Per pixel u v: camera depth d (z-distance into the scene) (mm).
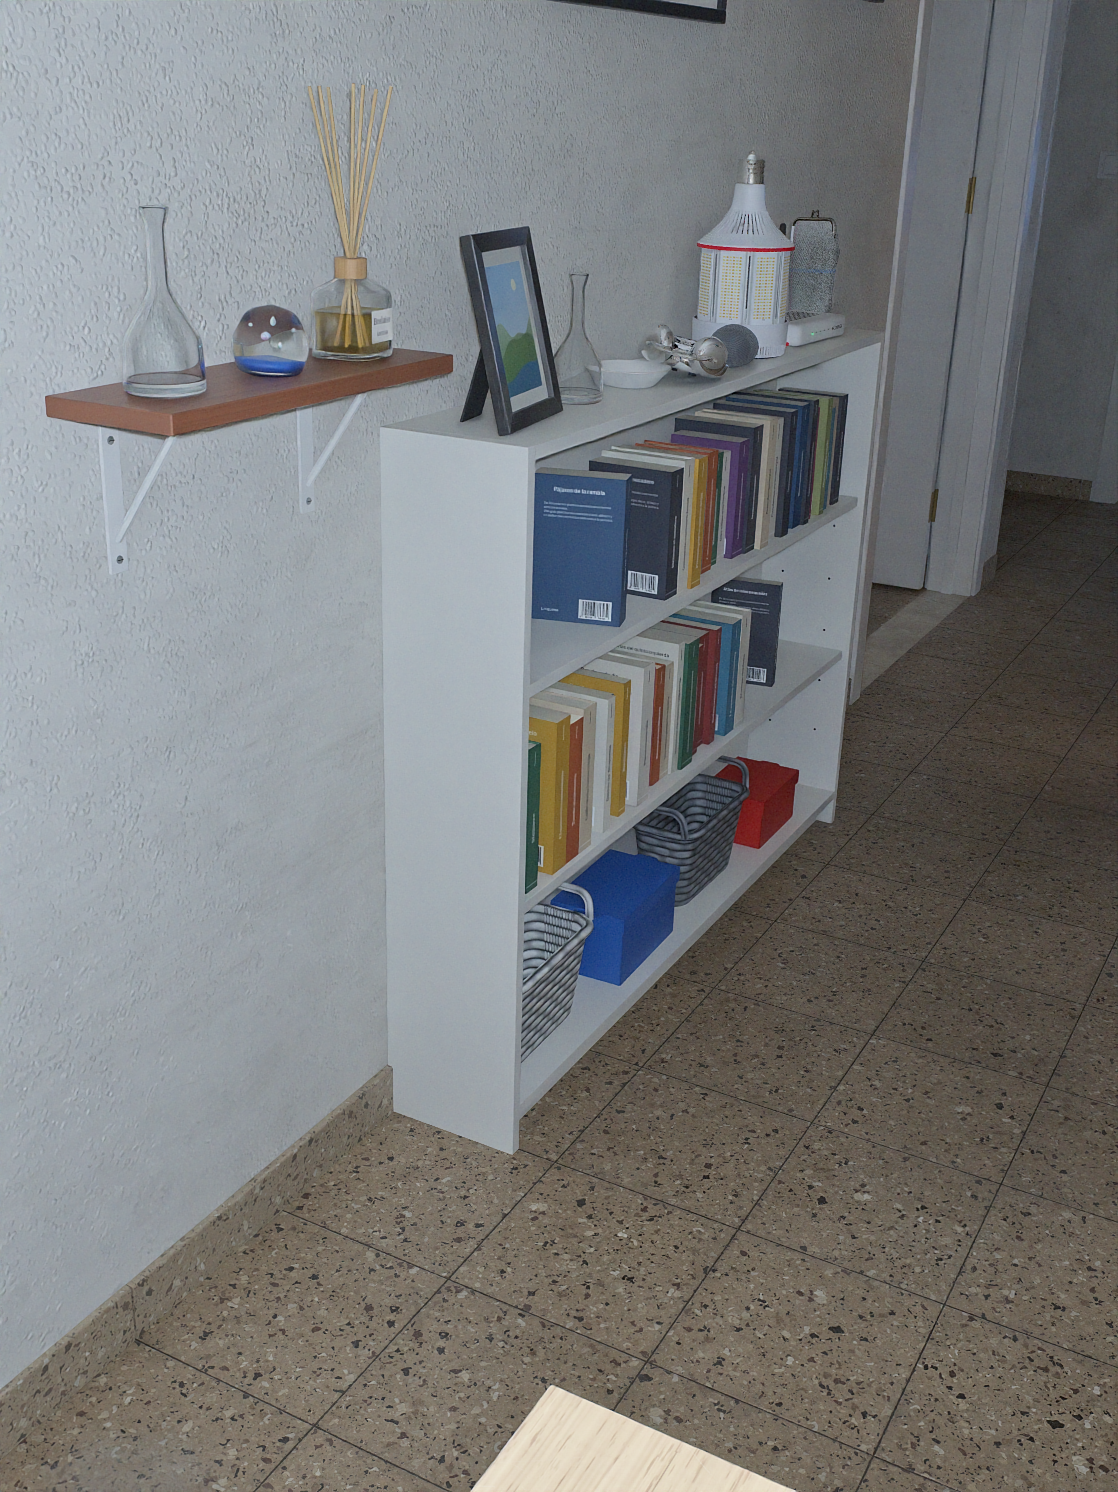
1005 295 4121
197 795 1615
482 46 1787
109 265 1363
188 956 1657
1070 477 5588
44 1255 1553
